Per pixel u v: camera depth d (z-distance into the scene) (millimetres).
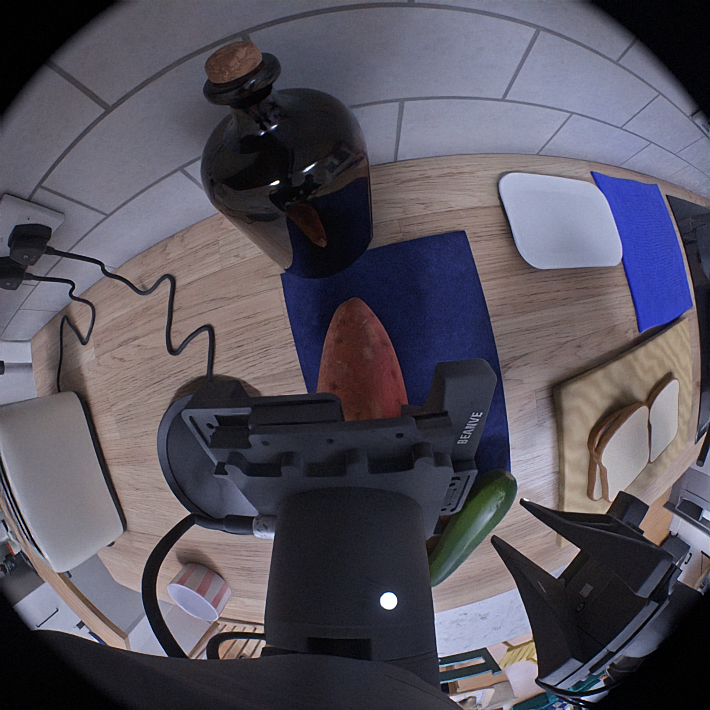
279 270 278
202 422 92
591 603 67
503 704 857
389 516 78
